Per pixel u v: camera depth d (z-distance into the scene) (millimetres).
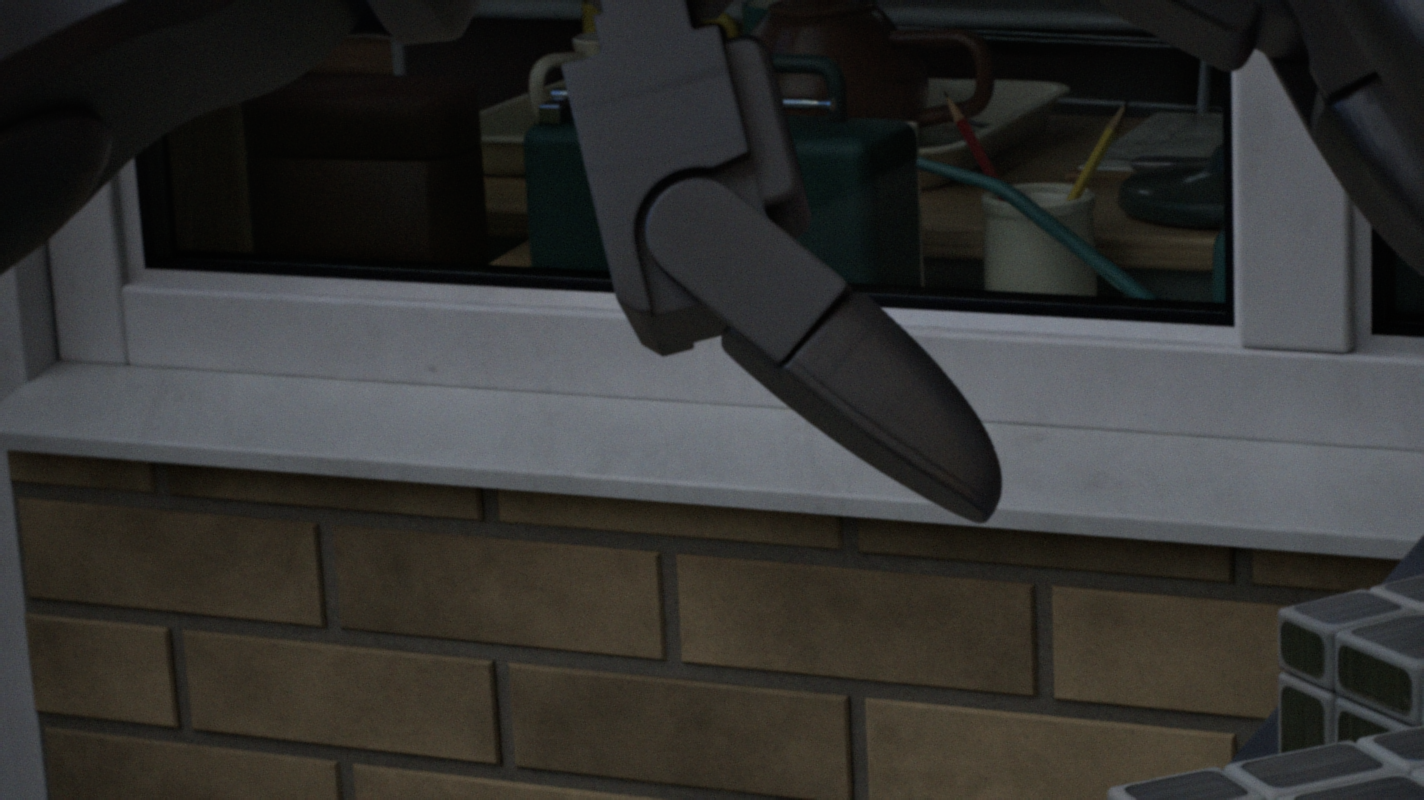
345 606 2076
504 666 2048
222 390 2115
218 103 498
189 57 478
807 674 1970
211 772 2149
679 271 459
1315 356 1870
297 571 2082
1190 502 1838
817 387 456
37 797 2250
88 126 475
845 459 1932
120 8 462
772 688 1982
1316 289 1858
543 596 2021
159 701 2148
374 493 2045
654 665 2008
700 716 2002
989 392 1948
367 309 2088
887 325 459
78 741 2183
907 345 459
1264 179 1852
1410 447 1863
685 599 1985
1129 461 1890
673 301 462
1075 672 1903
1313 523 1802
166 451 2056
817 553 1948
